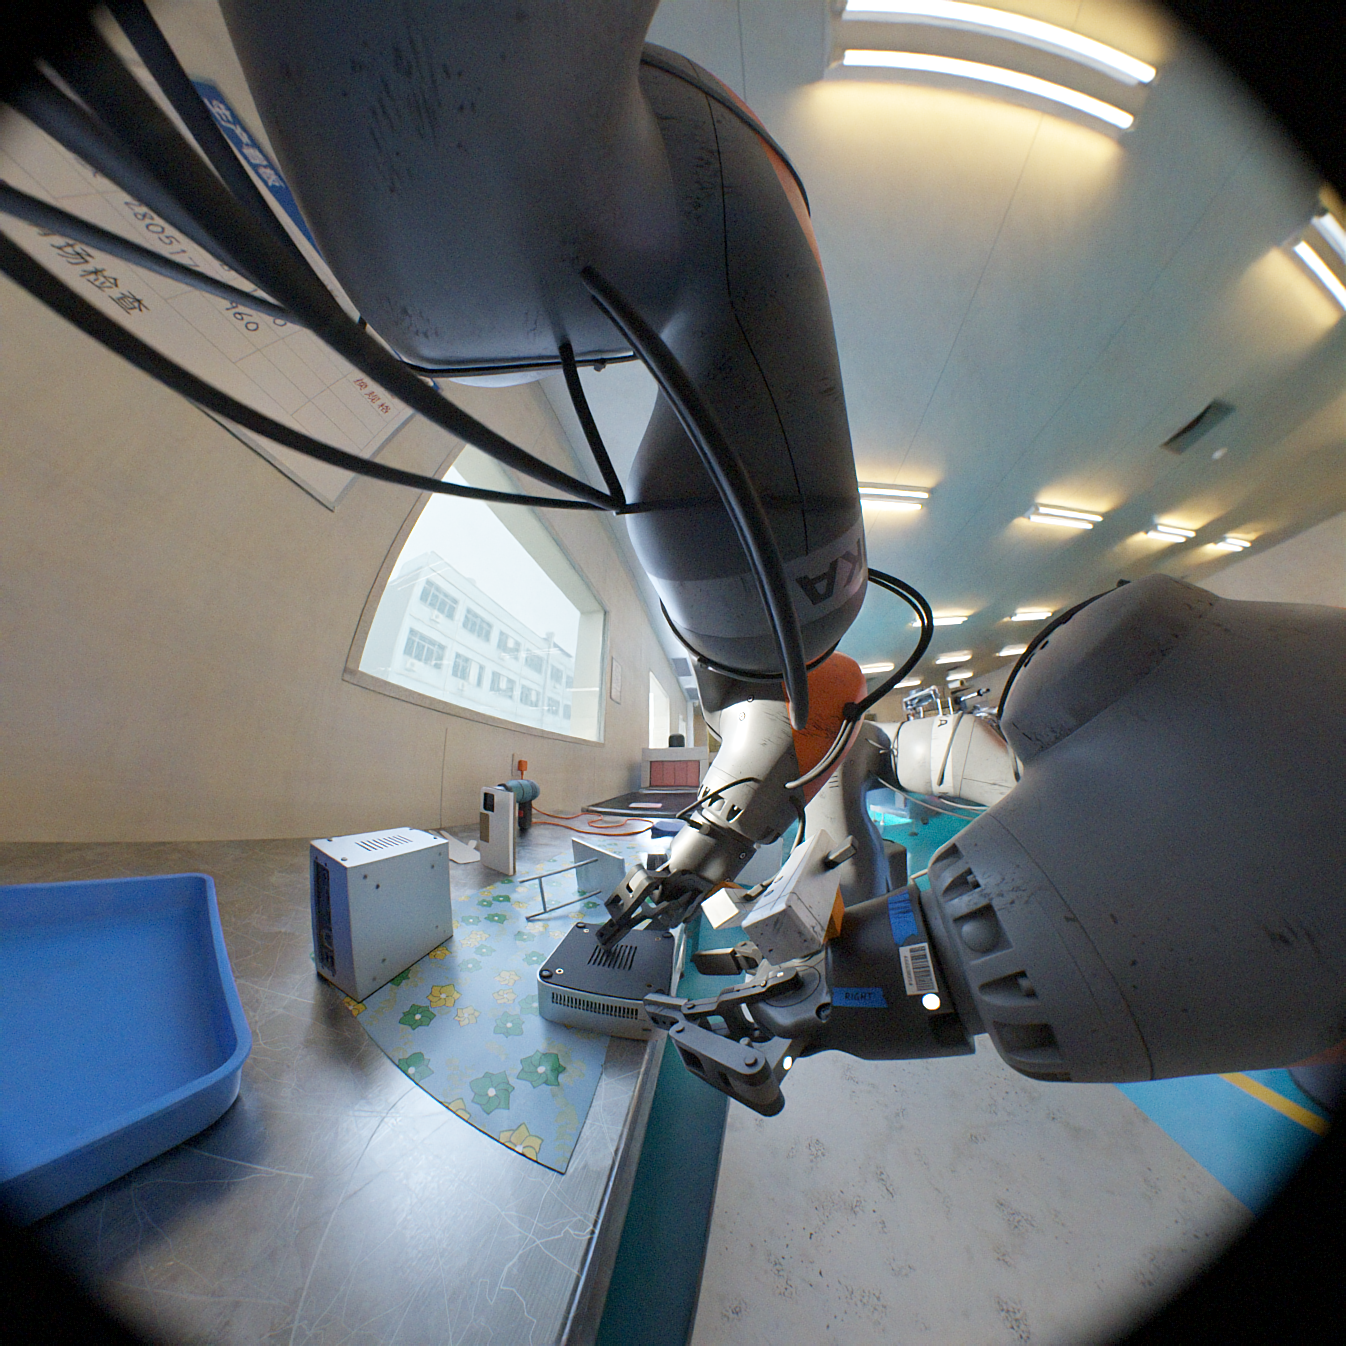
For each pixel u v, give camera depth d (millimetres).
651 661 3705
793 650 76
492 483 1146
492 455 59
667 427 101
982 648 3931
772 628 112
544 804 1141
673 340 89
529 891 358
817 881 88
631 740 2557
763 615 118
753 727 236
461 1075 54
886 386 799
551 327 65
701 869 201
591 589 1929
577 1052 88
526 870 446
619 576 2572
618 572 2550
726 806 215
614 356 105
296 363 190
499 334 60
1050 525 979
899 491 1370
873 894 296
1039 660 51
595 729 2022
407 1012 84
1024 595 1971
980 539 1497
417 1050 60
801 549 95
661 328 83
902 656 4652
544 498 91
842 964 59
